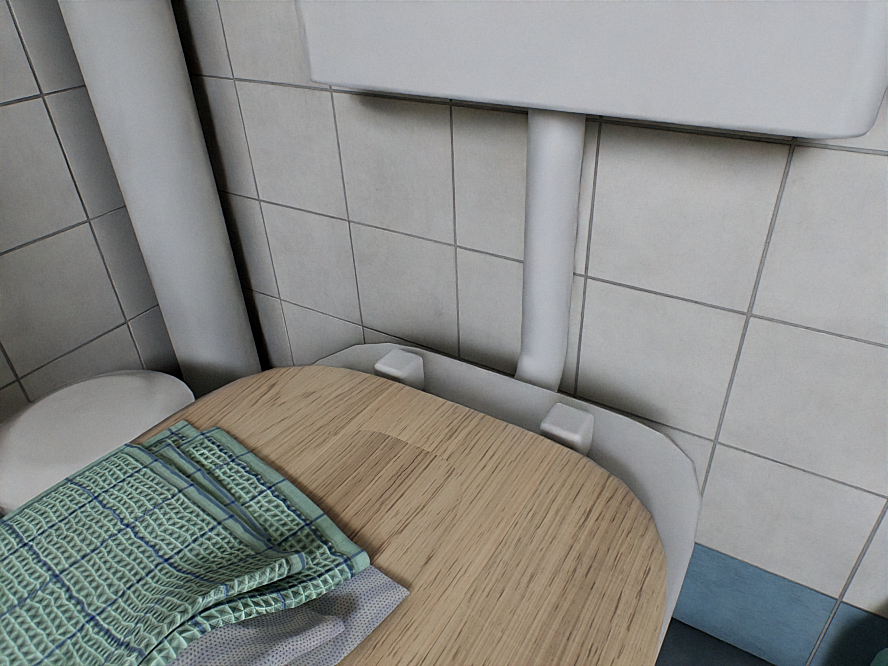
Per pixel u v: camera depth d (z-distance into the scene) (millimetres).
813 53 328
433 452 416
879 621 637
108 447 636
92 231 802
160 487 381
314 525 360
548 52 400
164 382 736
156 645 270
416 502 381
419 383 534
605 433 493
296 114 721
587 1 373
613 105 395
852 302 504
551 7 385
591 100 400
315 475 403
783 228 505
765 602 704
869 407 538
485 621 316
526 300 562
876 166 452
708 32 348
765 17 331
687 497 436
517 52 410
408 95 629
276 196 807
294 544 349
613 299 619
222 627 285
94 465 415
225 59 737
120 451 425
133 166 728
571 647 304
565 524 365
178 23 749
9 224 716
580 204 588
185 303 827
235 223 879
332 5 466
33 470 616
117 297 855
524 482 392
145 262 822
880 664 565
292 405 463
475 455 413
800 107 343
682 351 606
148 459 406
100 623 305
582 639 308
